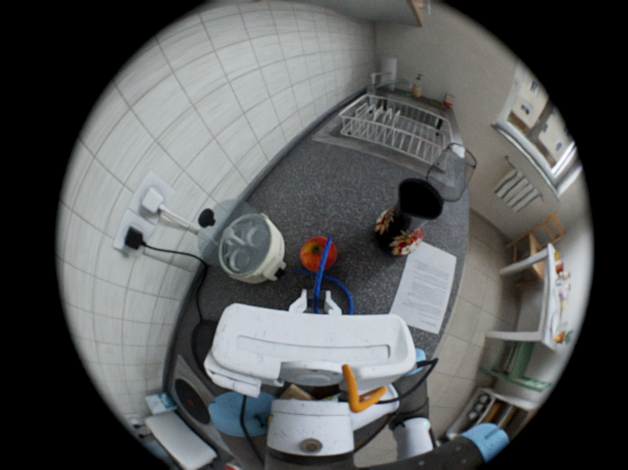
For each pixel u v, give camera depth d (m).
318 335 0.132
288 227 0.364
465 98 0.431
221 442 0.138
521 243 0.854
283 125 0.399
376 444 0.570
